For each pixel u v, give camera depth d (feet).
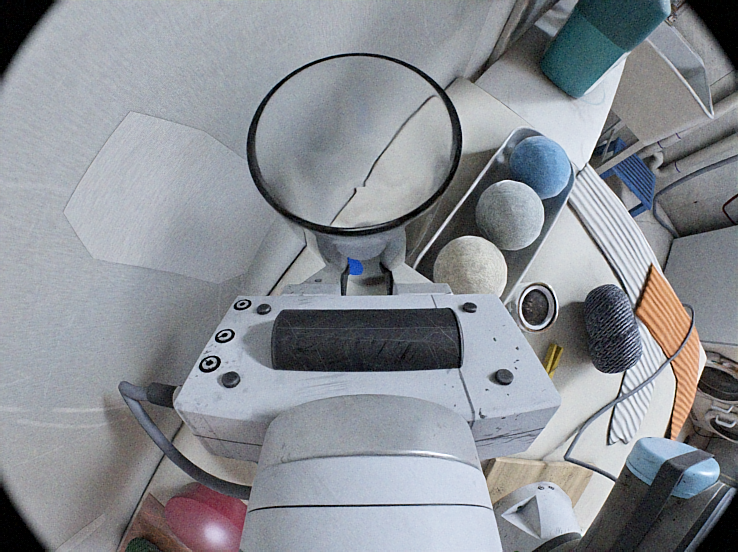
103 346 0.310
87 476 0.367
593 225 0.883
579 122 1.059
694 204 3.015
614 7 0.464
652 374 0.847
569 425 0.859
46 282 0.171
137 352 0.410
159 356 0.495
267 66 0.276
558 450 0.854
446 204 0.906
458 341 0.278
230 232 0.479
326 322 0.289
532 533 0.607
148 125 0.199
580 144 1.052
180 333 0.531
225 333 0.321
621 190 3.895
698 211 3.007
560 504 0.674
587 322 0.804
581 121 1.059
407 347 0.276
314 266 0.900
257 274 0.728
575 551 0.406
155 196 0.270
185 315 0.510
